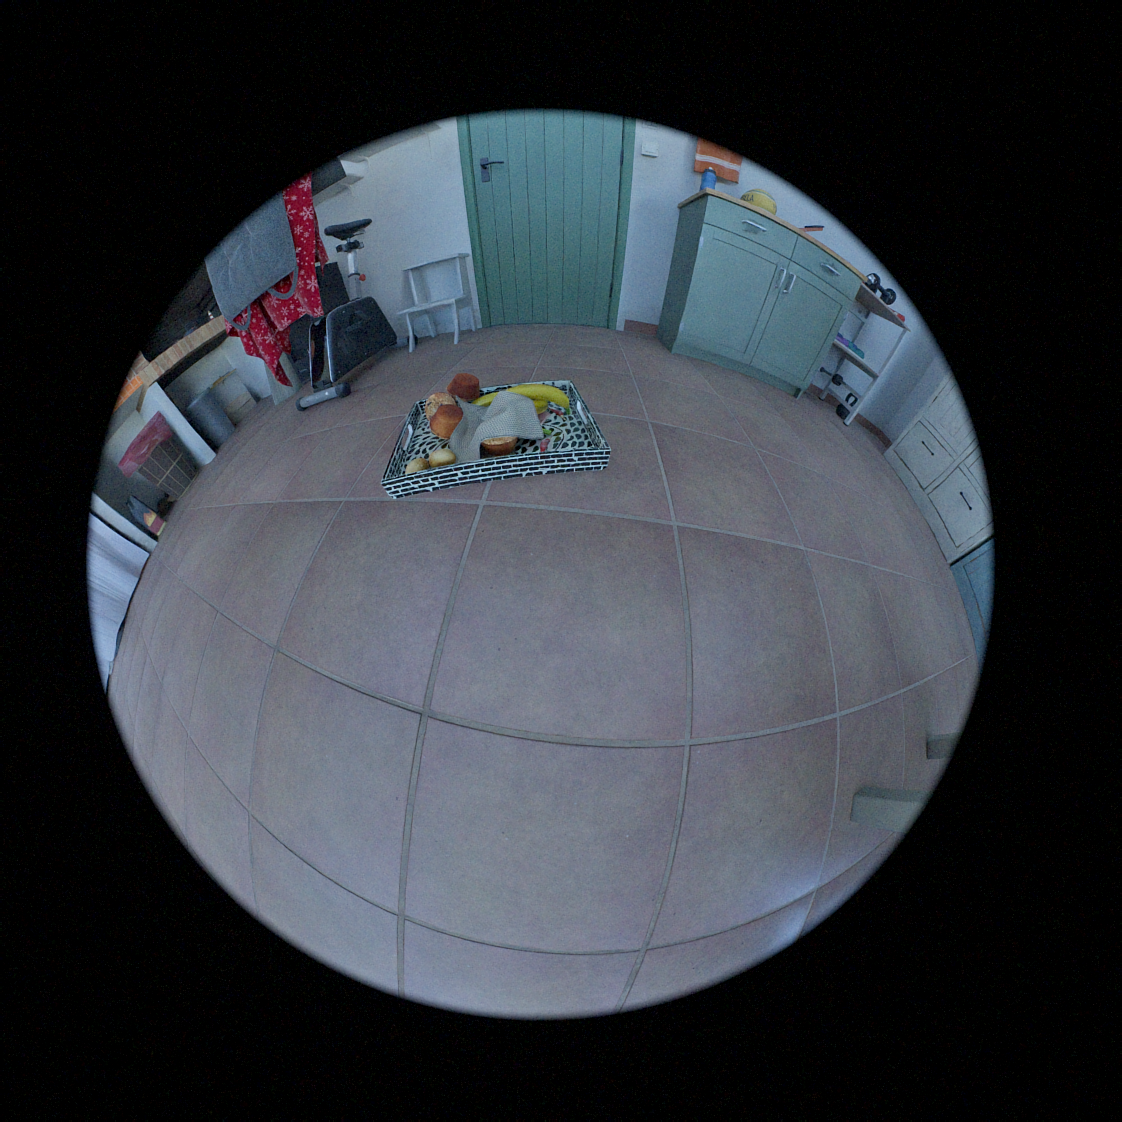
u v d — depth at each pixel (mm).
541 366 782
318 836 171
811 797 171
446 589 372
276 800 184
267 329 441
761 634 317
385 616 352
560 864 188
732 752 241
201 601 358
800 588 349
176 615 329
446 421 487
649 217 505
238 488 595
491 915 142
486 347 953
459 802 231
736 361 883
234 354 885
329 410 776
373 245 626
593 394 655
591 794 236
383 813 212
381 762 249
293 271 286
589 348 908
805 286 364
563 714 288
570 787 242
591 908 147
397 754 257
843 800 143
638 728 273
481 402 575
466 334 1151
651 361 850
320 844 165
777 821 169
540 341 970
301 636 332
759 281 464
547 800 234
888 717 184
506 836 210
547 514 434
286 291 360
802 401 872
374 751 256
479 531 421
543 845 203
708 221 327
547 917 142
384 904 130
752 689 279
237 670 286
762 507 444
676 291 742
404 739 268
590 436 523
